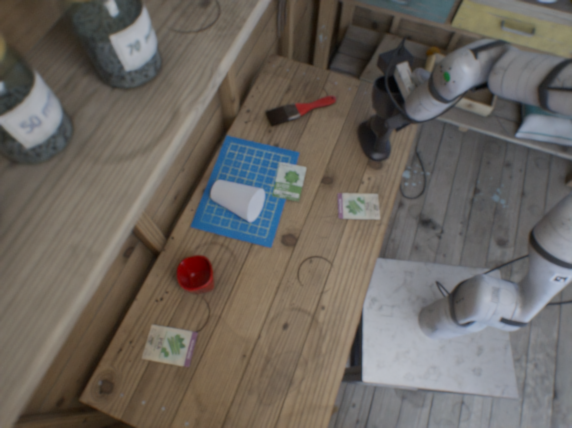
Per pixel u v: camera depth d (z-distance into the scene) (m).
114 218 0.336
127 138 0.371
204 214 0.981
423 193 1.973
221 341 0.854
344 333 0.864
